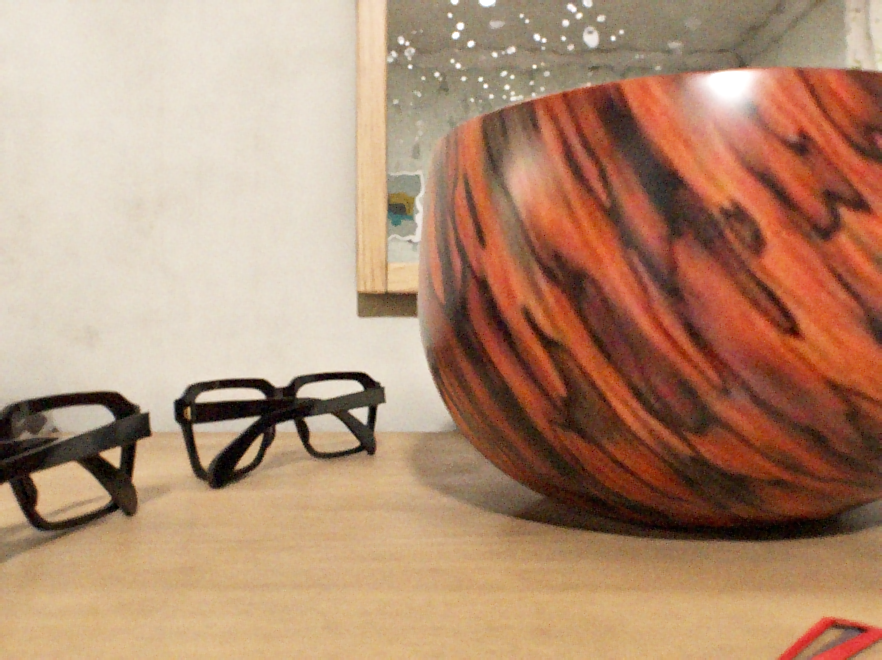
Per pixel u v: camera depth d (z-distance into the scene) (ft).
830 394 0.735
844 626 0.624
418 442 1.673
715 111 0.735
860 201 0.722
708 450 0.771
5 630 0.614
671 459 0.788
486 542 0.875
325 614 0.651
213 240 1.895
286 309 1.900
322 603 0.677
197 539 0.886
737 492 0.805
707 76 0.743
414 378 1.908
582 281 0.772
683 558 0.813
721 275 0.723
